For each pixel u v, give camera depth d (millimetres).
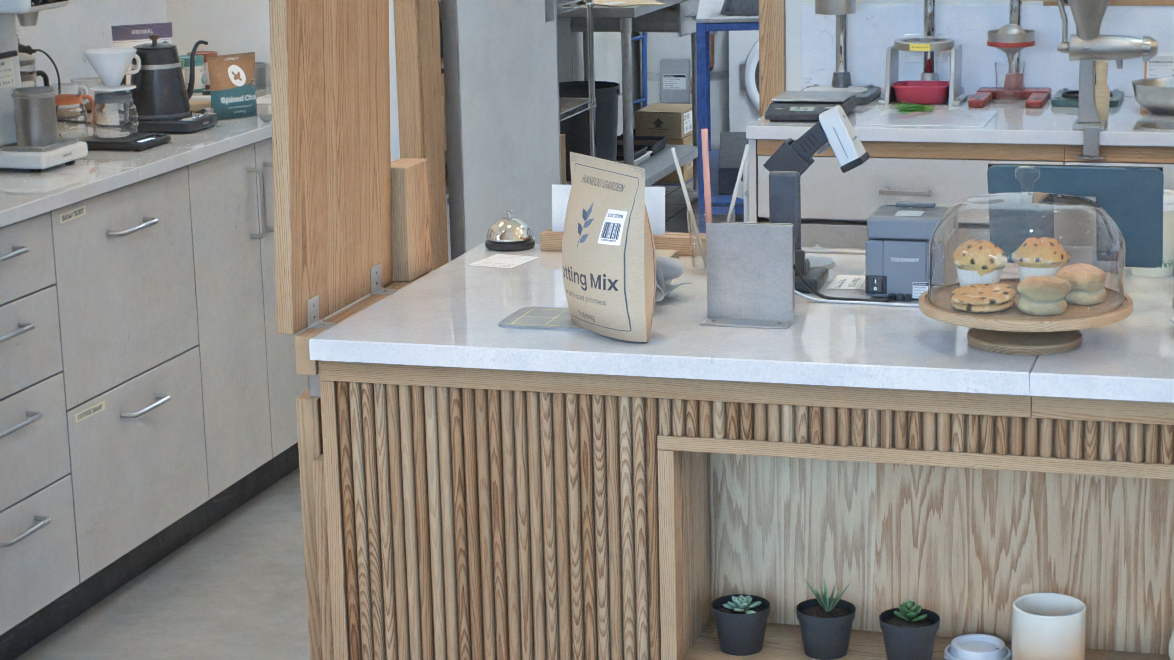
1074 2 4970
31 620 4613
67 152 4838
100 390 4734
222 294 5266
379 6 3426
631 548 3147
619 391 3094
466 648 3255
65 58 5765
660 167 9336
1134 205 3247
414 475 3225
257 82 6151
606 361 3061
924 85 5607
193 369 5140
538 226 7046
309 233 3238
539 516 3177
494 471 3178
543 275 3582
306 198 3218
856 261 3632
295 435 5698
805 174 5223
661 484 3108
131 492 4883
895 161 5156
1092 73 5014
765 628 3216
